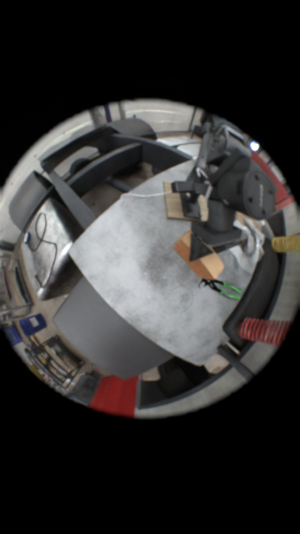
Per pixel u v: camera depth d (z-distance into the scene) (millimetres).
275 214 404
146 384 394
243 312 260
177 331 302
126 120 458
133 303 314
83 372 1041
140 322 307
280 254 467
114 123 443
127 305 314
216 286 310
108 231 340
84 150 1325
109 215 347
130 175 1501
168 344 295
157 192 358
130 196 356
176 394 275
